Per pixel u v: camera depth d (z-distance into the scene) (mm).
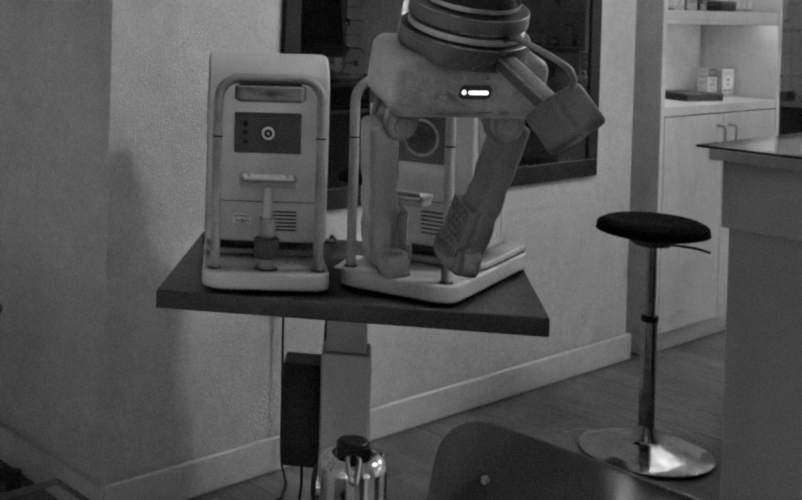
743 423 2650
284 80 2292
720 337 4587
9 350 3190
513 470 1289
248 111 2385
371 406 3420
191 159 2966
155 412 2918
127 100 2835
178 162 2940
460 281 2250
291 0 3146
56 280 2995
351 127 2347
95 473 2840
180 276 2417
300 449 2574
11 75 3195
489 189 643
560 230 3995
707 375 4101
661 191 4287
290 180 2280
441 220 2363
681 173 4373
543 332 2167
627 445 3327
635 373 4103
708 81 4847
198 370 3002
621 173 4224
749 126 4696
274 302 2259
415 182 2383
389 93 602
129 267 2854
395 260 636
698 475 3188
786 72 7760
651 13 4299
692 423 3617
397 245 640
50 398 3013
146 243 2884
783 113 7304
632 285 4350
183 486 2963
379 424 3422
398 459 3270
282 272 2287
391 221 636
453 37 587
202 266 2351
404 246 642
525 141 636
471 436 1333
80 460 2895
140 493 2877
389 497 3016
